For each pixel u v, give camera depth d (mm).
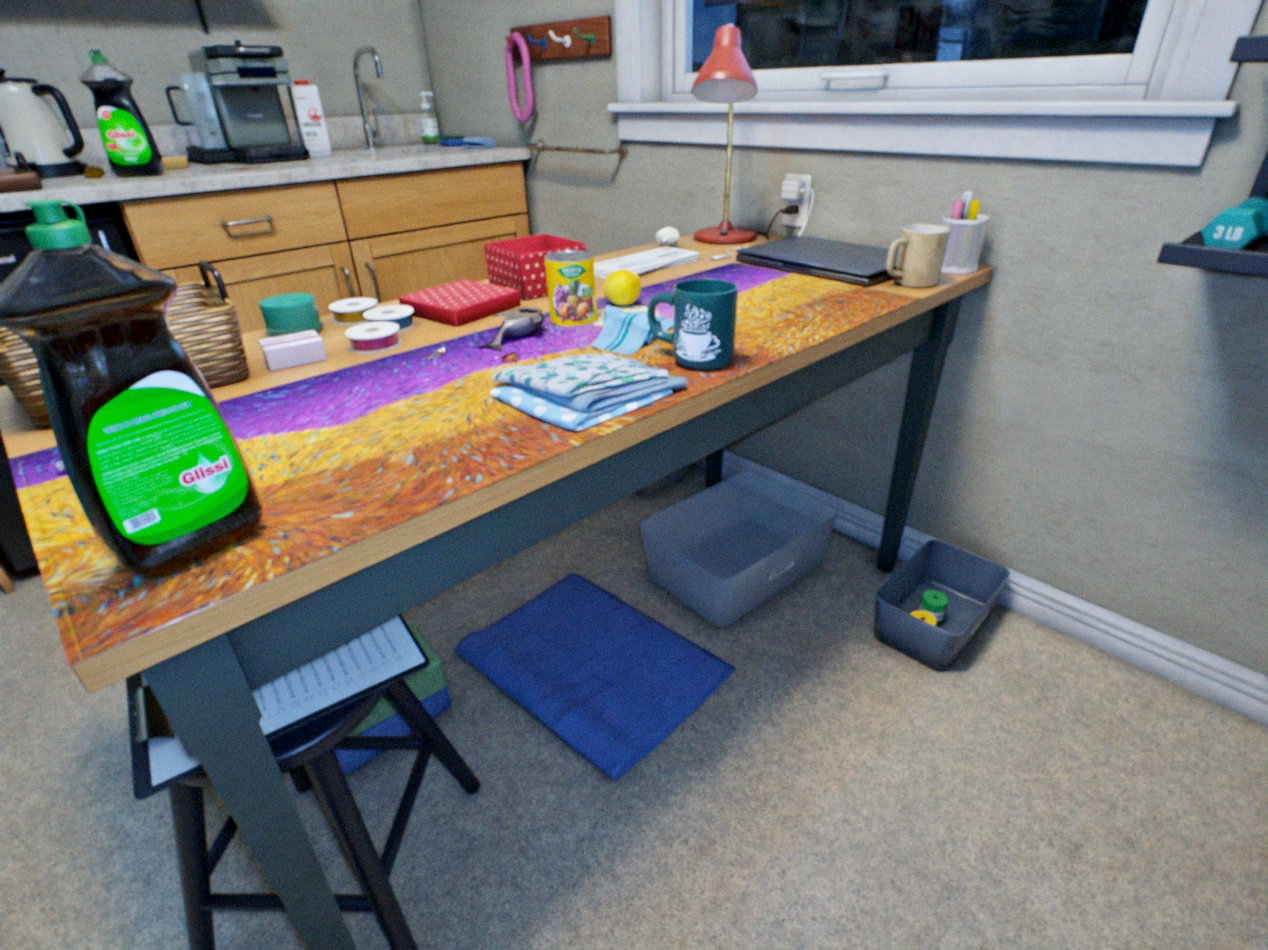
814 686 1386
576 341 1001
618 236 2088
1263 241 986
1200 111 1021
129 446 482
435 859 1092
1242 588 1237
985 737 1269
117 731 1328
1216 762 1212
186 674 539
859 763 1227
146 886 1065
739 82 1379
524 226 2340
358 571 637
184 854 841
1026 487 1457
